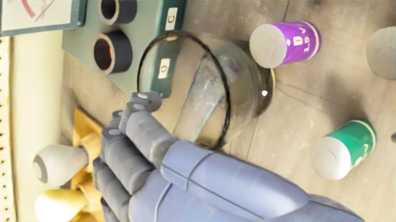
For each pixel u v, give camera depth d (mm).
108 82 578
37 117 668
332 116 360
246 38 408
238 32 413
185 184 171
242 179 163
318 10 350
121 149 210
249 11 399
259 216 157
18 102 628
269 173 166
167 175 175
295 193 159
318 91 365
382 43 259
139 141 194
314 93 369
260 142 420
